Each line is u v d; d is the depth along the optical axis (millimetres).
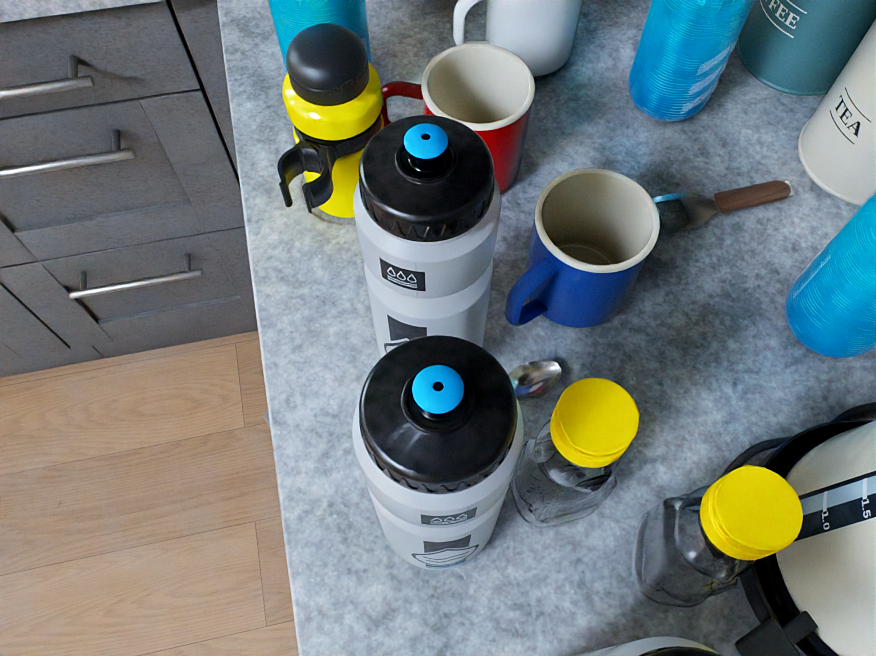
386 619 467
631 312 564
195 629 1306
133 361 1522
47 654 1283
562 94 657
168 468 1428
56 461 1429
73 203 1030
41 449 1439
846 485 398
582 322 541
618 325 559
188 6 787
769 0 618
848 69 558
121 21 786
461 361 305
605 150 631
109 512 1390
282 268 575
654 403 533
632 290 573
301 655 457
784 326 562
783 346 555
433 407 279
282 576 1347
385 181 343
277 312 558
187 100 901
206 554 1361
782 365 548
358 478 505
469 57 562
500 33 629
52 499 1398
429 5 701
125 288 1151
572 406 365
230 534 1377
